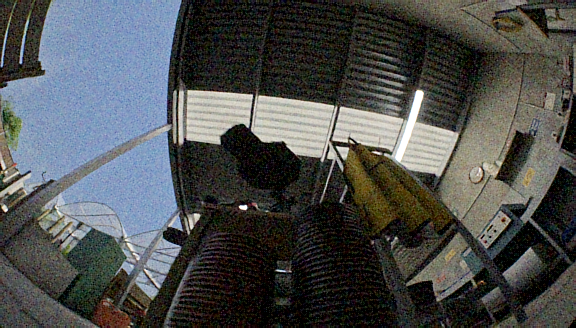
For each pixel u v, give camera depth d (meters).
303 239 0.433
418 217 0.580
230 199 3.823
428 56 2.427
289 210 1.053
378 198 0.668
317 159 3.321
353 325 0.197
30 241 0.641
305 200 3.706
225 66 2.743
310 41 2.516
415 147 3.090
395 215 0.560
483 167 2.203
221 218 0.786
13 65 0.399
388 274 0.460
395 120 2.930
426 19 1.830
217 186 3.715
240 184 3.654
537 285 0.611
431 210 0.654
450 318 1.343
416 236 0.722
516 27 0.841
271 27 2.449
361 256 0.345
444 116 2.827
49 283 0.662
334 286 0.279
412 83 2.668
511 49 1.358
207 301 0.226
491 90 2.028
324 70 2.719
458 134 2.769
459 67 2.395
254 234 0.820
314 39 2.502
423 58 2.301
